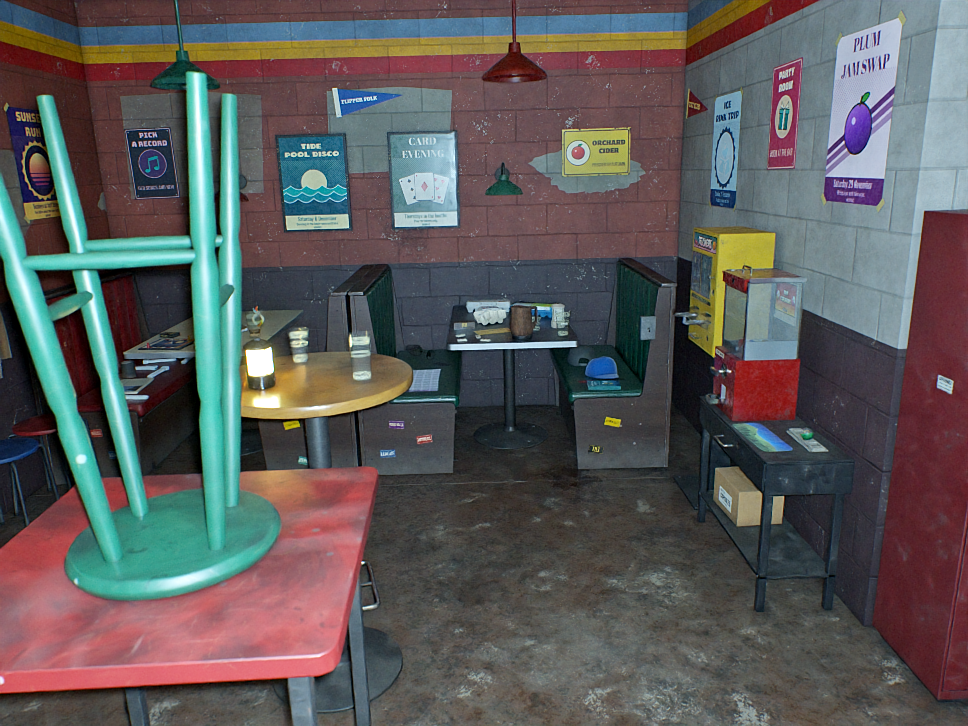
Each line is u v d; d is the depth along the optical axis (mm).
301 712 1012
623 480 3906
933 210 2209
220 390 1062
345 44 4566
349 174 4767
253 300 4970
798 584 2903
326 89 4632
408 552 3225
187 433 4733
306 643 958
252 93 4632
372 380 2163
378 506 3677
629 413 3982
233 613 1028
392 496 3786
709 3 4130
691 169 4560
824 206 2837
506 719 2231
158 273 4914
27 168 3965
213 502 1111
